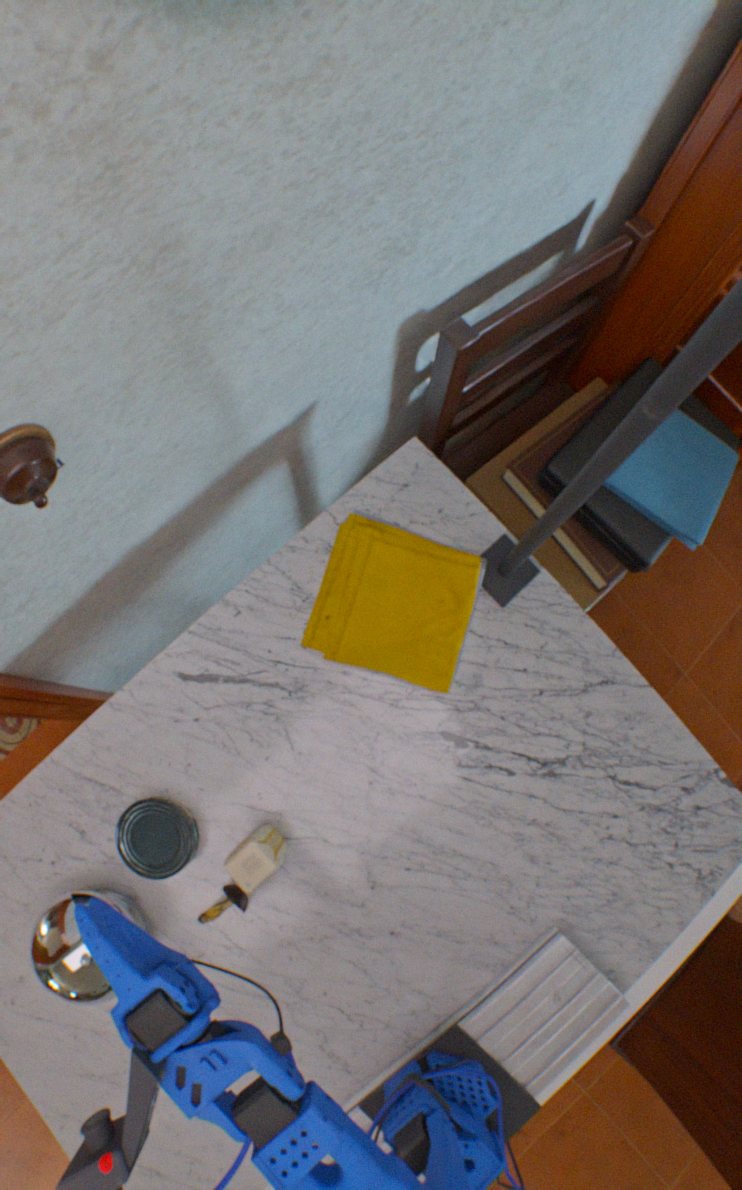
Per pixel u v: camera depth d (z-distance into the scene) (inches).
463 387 31.75
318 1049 21.49
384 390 32.99
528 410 46.40
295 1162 11.13
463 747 24.40
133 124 10.55
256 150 13.38
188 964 12.70
